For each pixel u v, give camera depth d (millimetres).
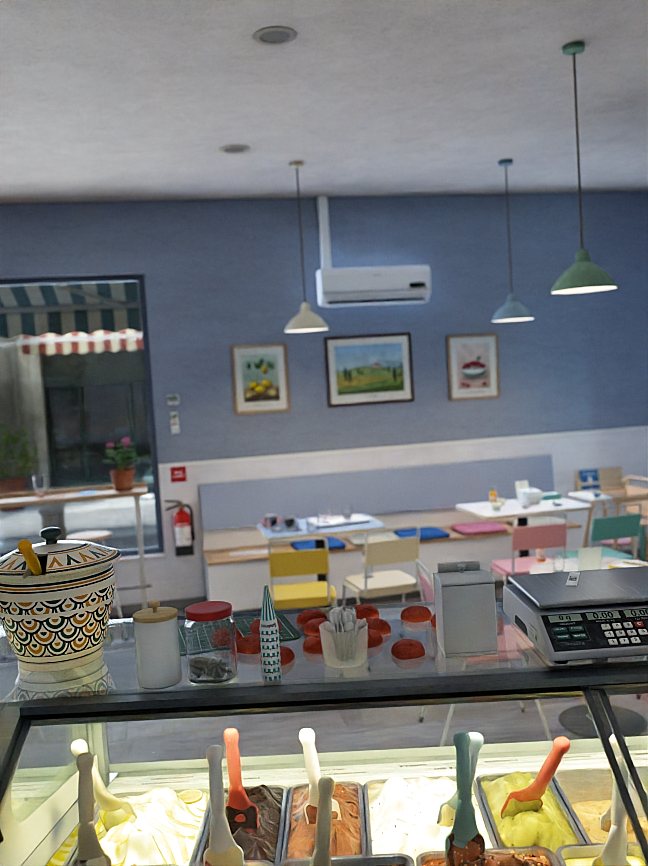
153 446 6646
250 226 6664
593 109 4882
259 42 3615
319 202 6699
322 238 6718
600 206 7250
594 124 5189
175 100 4290
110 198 6352
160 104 4336
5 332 7782
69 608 1669
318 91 4289
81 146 4981
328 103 4485
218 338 6657
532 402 7212
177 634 1589
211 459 6691
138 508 6463
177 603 6687
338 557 6414
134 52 3652
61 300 7708
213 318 6641
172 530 6651
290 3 3274
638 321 7373
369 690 1503
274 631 1576
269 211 6688
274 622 1580
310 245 6767
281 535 5502
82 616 1690
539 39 3789
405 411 6991
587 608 1632
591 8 3493
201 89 4156
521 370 7178
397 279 6715
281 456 6788
